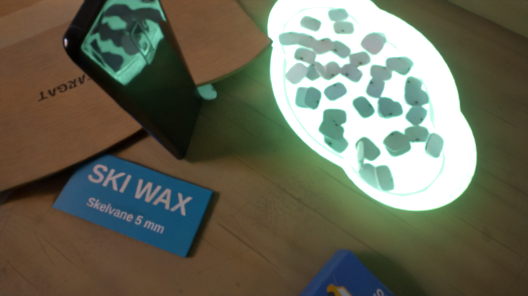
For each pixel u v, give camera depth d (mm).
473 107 282
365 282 191
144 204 228
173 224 223
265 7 321
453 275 222
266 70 289
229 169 247
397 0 334
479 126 274
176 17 304
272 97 277
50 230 223
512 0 298
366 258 224
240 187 242
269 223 231
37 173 223
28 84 264
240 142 257
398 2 333
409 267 223
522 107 284
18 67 271
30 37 286
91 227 225
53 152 234
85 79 270
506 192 250
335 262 201
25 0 304
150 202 229
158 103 175
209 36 293
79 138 244
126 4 126
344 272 193
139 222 223
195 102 247
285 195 241
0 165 219
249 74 286
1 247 217
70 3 305
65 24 294
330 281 190
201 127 261
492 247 232
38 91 261
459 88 290
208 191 234
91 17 107
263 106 273
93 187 232
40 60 276
